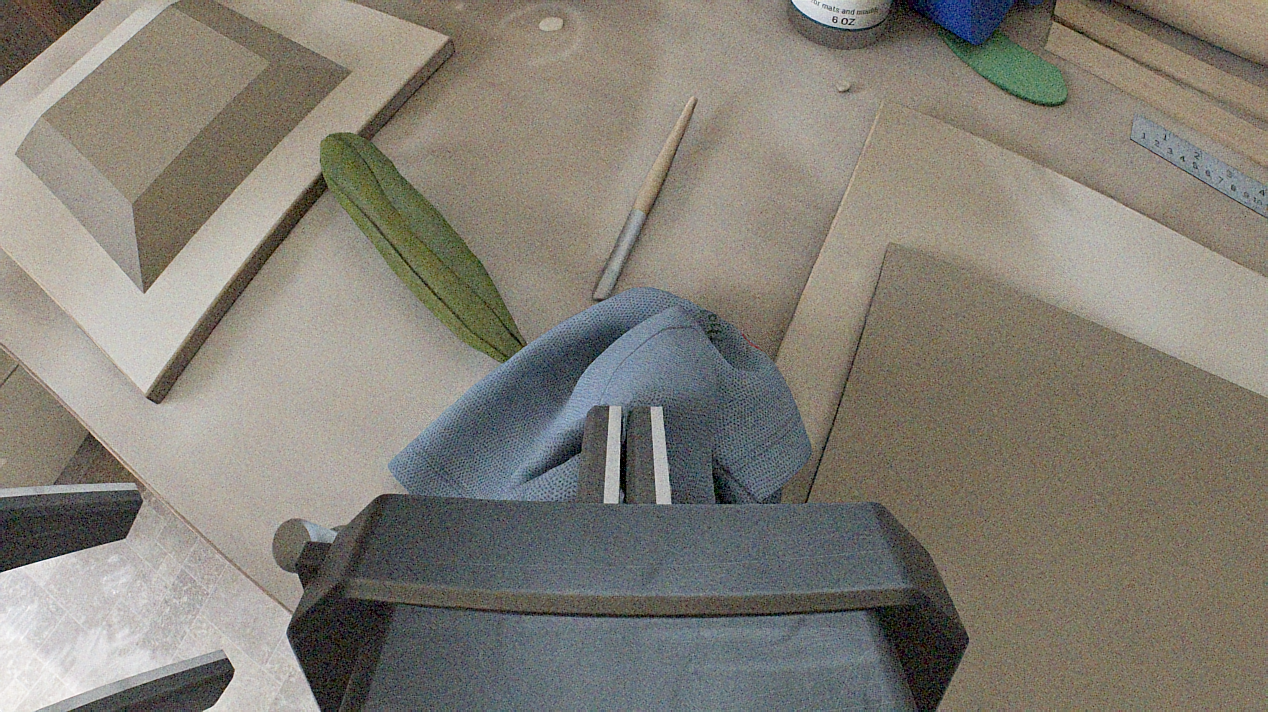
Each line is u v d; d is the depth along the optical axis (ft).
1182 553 0.823
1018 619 0.805
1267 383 0.952
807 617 0.330
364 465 0.988
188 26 1.279
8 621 3.459
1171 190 1.175
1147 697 0.745
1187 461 0.880
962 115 1.248
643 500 0.459
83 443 3.964
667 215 1.159
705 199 1.171
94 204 1.127
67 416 3.557
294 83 1.224
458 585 0.329
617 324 0.994
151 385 1.003
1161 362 0.950
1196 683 0.747
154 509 3.774
